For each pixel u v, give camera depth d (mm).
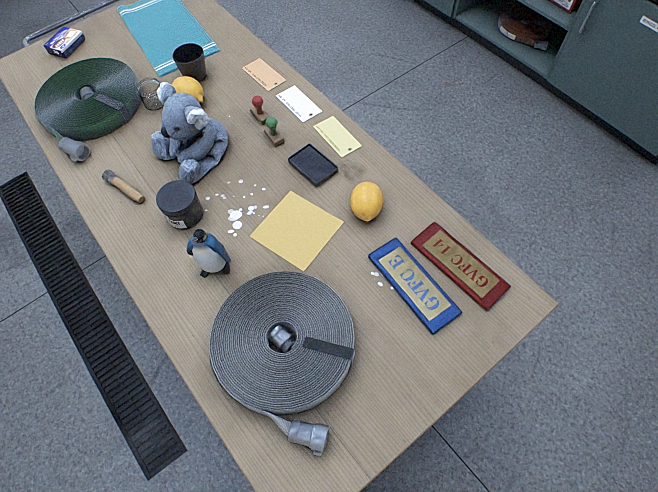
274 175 1112
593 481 1471
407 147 2182
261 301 950
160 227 1045
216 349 856
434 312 919
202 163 1100
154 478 1503
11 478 1504
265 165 1128
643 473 1478
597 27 1906
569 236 1929
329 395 839
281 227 1036
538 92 2353
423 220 1042
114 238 1033
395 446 811
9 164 2183
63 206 2053
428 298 934
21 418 1601
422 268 969
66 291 1846
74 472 1513
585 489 1461
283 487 781
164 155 1116
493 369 1662
